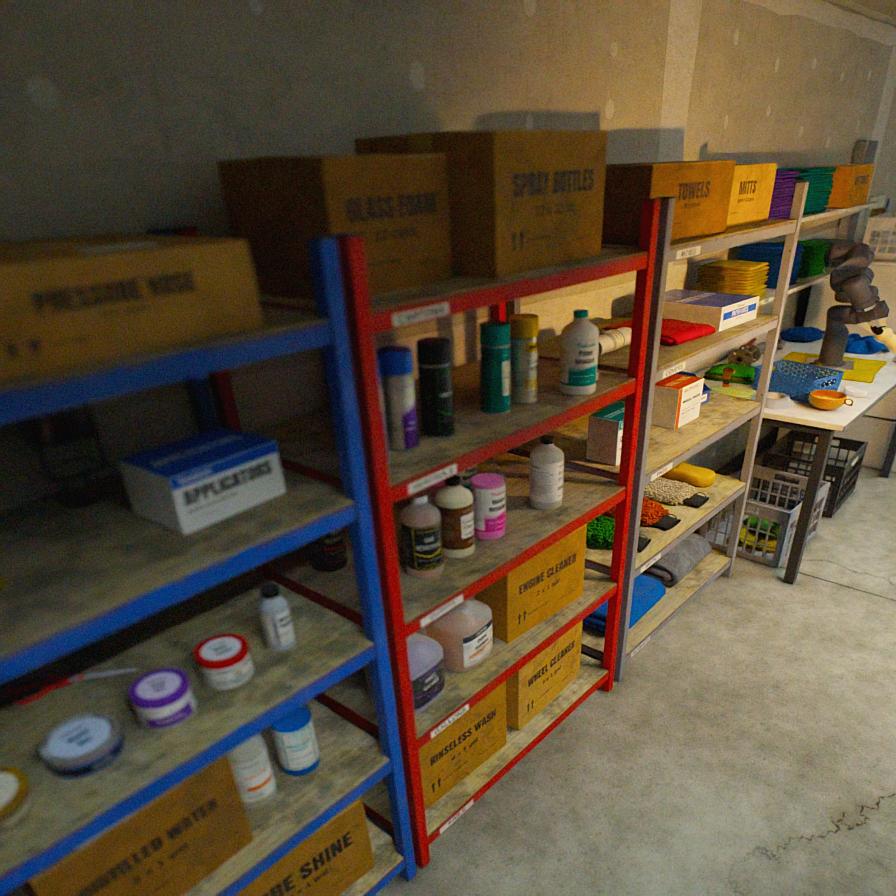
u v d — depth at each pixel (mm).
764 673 2487
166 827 1205
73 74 1116
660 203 1673
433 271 1331
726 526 3190
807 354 3455
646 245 1666
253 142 1366
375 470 1227
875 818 1932
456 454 1397
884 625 2712
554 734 2258
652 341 1838
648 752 2176
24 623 916
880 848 1849
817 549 3247
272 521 1158
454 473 1398
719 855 1847
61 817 1034
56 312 815
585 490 1993
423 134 1308
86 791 1077
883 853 1835
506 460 2215
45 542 1120
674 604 2710
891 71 3875
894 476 3938
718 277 2753
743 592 2950
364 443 1213
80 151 1157
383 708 1482
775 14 2715
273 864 1381
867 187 3301
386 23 1494
